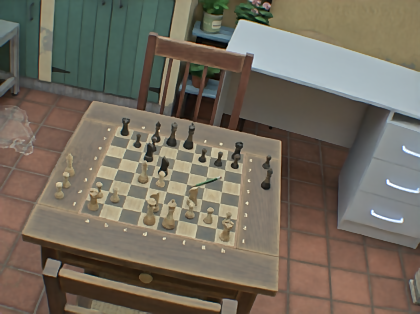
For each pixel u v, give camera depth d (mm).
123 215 1405
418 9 3050
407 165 2327
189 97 3360
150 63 1909
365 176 2407
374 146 2343
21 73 3022
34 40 2880
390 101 2207
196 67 2840
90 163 1542
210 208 1424
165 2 2681
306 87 2697
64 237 1300
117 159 1581
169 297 1004
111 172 1530
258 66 2210
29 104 2979
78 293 1034
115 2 2703
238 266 1343
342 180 2862
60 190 1394
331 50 2500
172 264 1306
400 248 2623
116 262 1299
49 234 1297
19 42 2895
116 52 2886
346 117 2752
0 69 3017
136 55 2887
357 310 2249
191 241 1380
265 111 2828
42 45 2898
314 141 3244
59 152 2699
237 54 1881
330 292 2308
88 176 1496
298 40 2510
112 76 2982
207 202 1511
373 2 3067
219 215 1478
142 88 1957
